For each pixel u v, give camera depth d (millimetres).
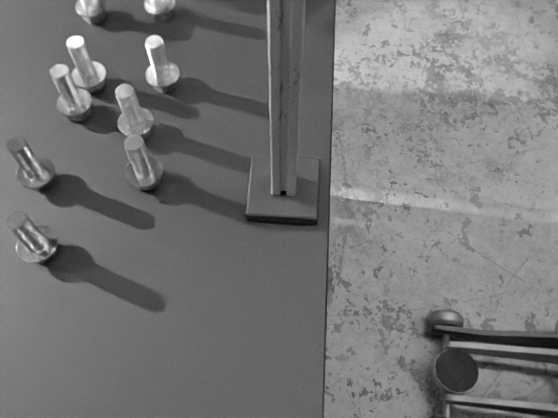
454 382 1040
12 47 569
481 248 1272
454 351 1068
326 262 452
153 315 431
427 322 1189
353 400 1114
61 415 396
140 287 442
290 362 413
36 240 429
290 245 459
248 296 438
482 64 1541
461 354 1065
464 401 1027
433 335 1176
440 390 1122
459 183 1356
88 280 446
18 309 434
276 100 363
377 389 1124
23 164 455
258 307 434
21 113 528
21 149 440
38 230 431
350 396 1117
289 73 342
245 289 441
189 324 428
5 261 454
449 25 1614
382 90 1499
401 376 1136
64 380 408
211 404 399
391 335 1177
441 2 1660
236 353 417
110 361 414
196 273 448
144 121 503
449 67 1536
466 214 1315
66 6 597
